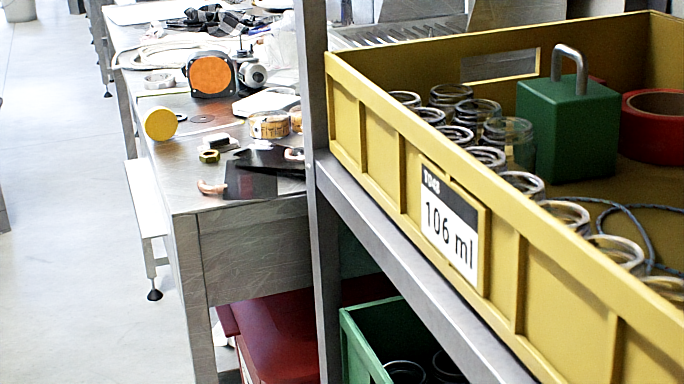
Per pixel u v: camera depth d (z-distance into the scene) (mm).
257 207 1005
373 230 734
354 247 1100
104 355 2270
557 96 762
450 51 879
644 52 961
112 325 2408
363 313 971
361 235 771
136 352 2276
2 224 2997
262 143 1171
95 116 4226
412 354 1018
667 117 795
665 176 785
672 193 750
